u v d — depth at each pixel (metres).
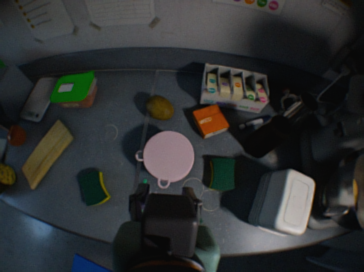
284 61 0.491
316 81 0.509
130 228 0.075
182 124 0.501
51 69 0.558
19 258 0.902
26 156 0.441
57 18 0.357
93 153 0.458
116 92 0.544
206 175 0.444
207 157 0.464
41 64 0.520
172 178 0.369
